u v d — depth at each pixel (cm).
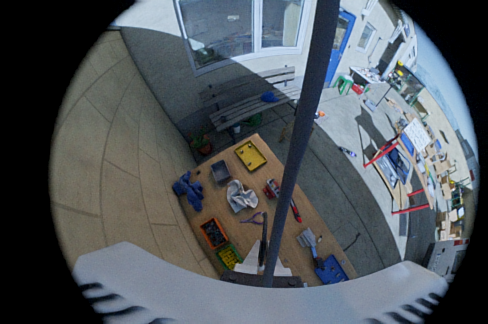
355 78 267.0
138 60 42.4
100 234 10.1
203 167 73.5
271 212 66.1
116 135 26.2
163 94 92.3
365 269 119.9
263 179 72.1
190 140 177.6
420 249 112.9
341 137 196.0
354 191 162.6
